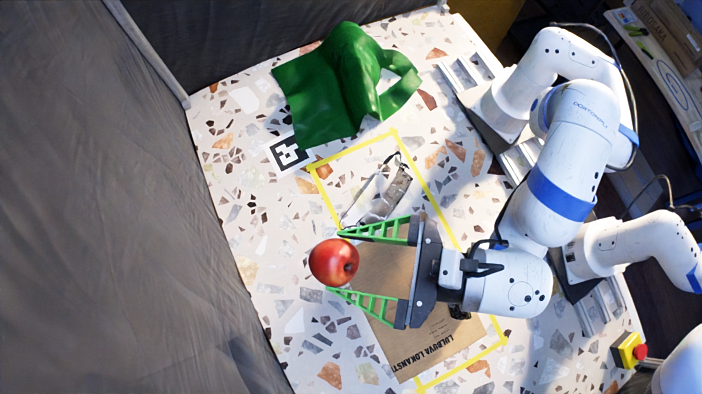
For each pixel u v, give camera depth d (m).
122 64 0.439
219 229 0.647
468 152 0.714
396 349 0.596
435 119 0.736
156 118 0.531
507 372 0.581
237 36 0.662
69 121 0.251
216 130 0.728
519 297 0.310
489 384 0.575
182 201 0.506
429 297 0.350
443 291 0.345
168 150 0.526
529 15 1.994
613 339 0.588
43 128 0.207
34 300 0.143
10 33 0.167
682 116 0.944
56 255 0.181
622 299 0.599
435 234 0.373
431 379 0.582
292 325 0.613
